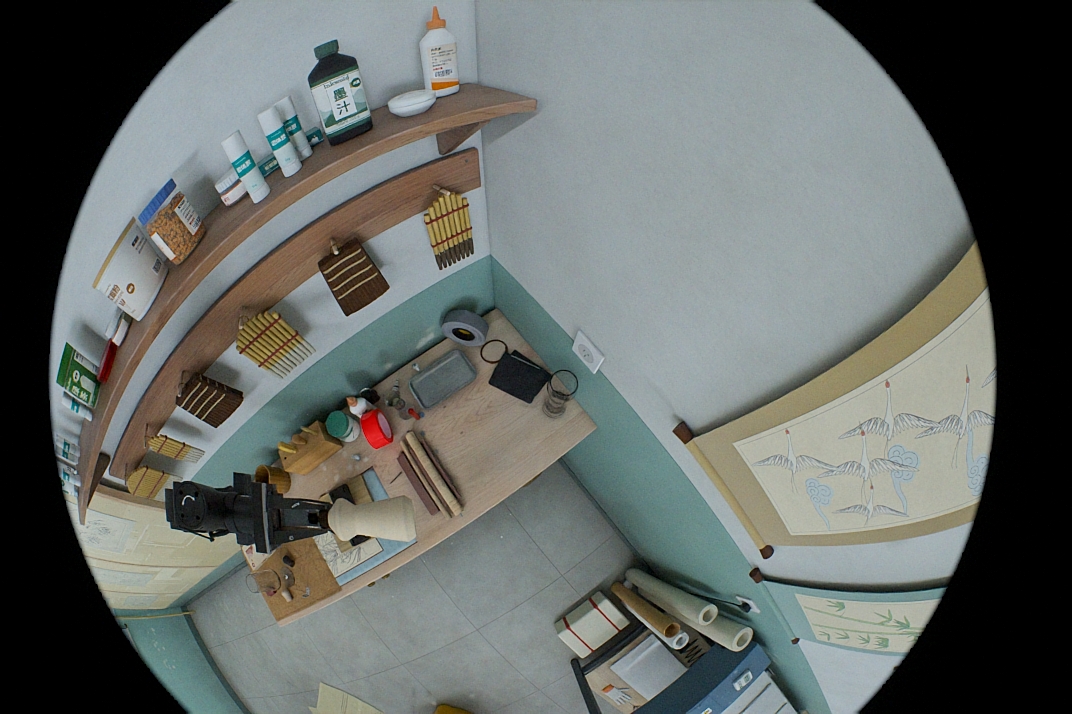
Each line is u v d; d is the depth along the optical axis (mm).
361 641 1142
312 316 563
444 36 206
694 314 353
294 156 206
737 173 187
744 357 311
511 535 1493
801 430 250
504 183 531
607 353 609
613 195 344
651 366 503
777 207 173
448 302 870
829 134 79
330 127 214
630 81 196
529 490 1595
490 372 943
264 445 716
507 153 456
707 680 496
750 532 407
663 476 680
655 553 1101
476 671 1128
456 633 1236
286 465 687
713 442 425
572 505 1564
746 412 349
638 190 306
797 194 146
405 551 719
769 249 207
